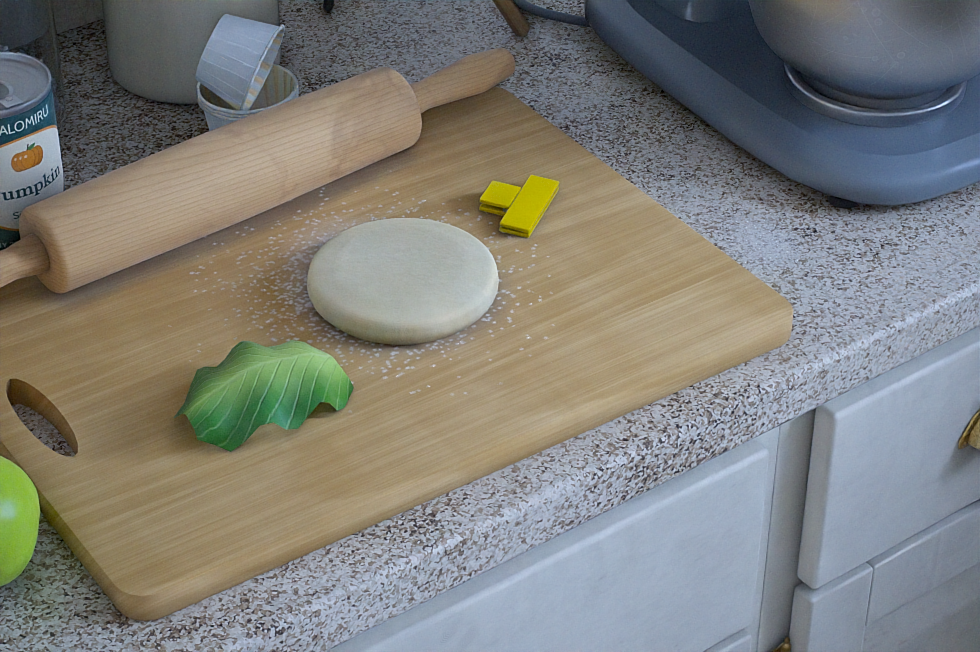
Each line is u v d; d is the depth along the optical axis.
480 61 1.502
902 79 1.436
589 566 1.318
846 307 1.383
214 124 1.499
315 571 1.191
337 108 1.427
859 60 1.428
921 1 1.386
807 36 1.434
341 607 1.181
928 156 1.462
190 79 1.558
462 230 1.381
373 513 1.214
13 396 1.300
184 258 1.390
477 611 1.274
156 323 1.336
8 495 1.148
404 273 1.339
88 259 1.333
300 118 1.414
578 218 1.427
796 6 1.421
